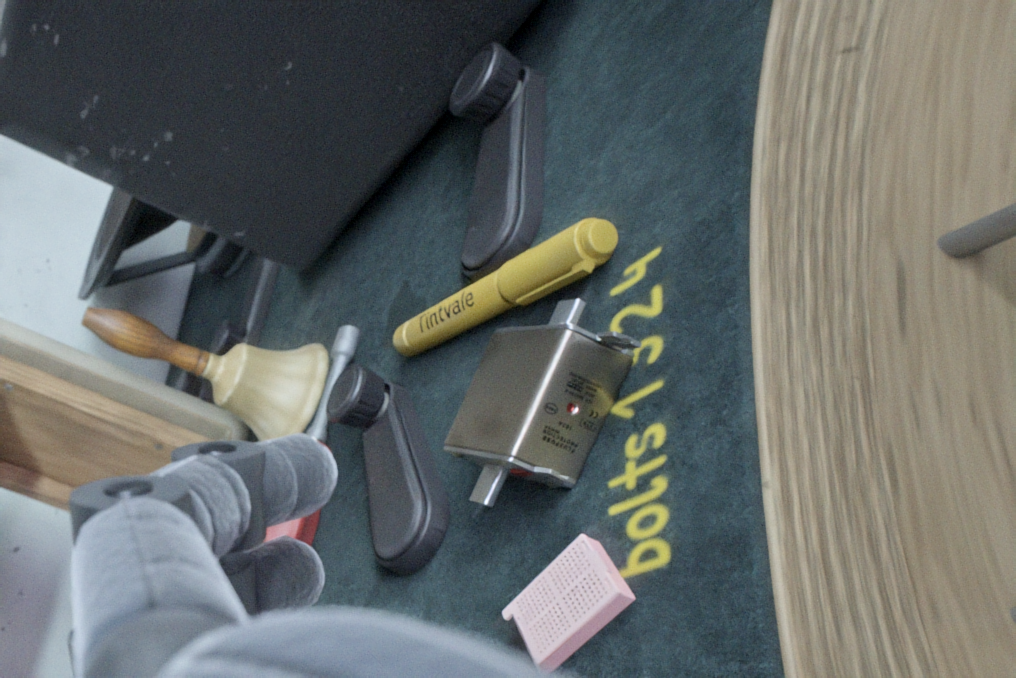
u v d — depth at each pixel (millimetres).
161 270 898
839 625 224
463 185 455
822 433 249
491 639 310
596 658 262
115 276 918
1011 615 265
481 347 383
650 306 293
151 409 640
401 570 373
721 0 327
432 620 348
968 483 283
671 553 249
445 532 359
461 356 397
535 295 340
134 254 1044
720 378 256
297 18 433
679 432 262
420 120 468
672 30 343
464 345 398
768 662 215
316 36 439
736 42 310
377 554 387
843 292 273
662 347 281
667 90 329
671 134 317
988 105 349
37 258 995
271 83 469
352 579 422
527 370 296
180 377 796
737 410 247
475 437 312
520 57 446
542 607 281
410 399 426
